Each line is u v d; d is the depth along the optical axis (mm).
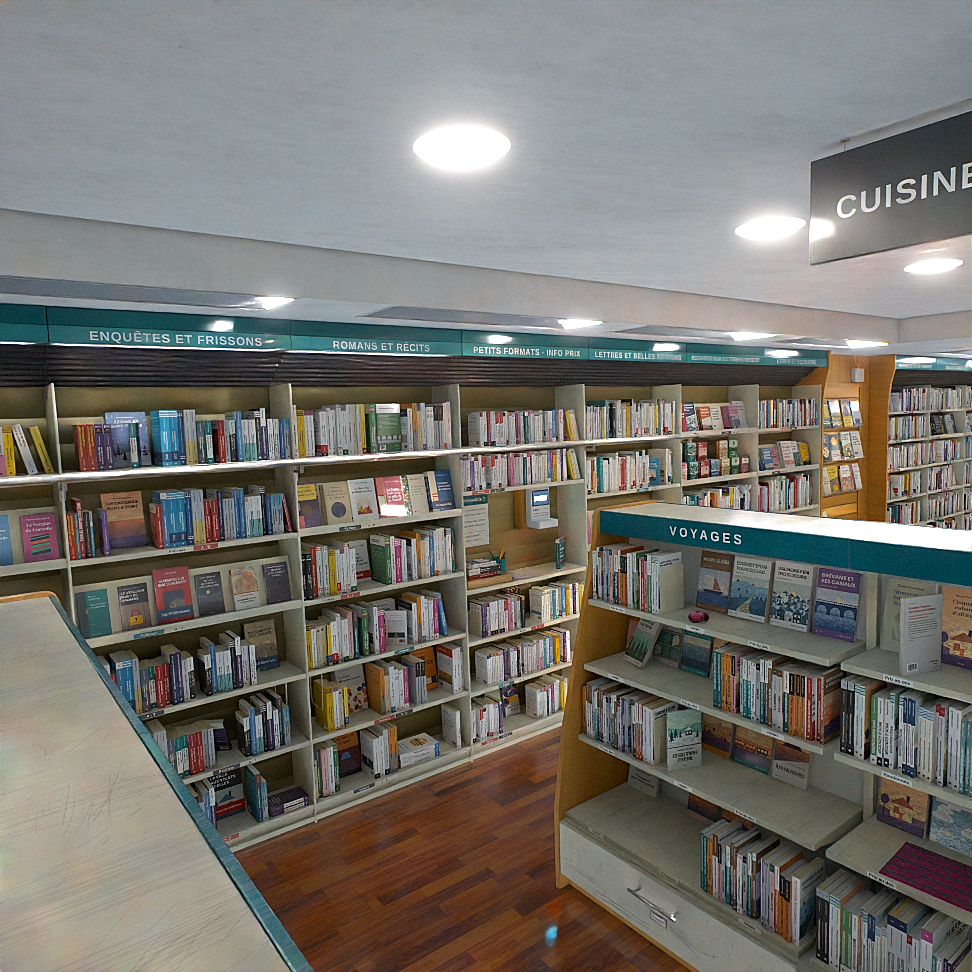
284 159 1709
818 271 3354
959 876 1882
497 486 3887
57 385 2796
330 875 2939
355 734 3627
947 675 1886
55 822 695
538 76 1337
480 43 1213
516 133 1602
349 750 3596
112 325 2658
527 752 3958
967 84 1434
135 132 1525
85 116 1440
